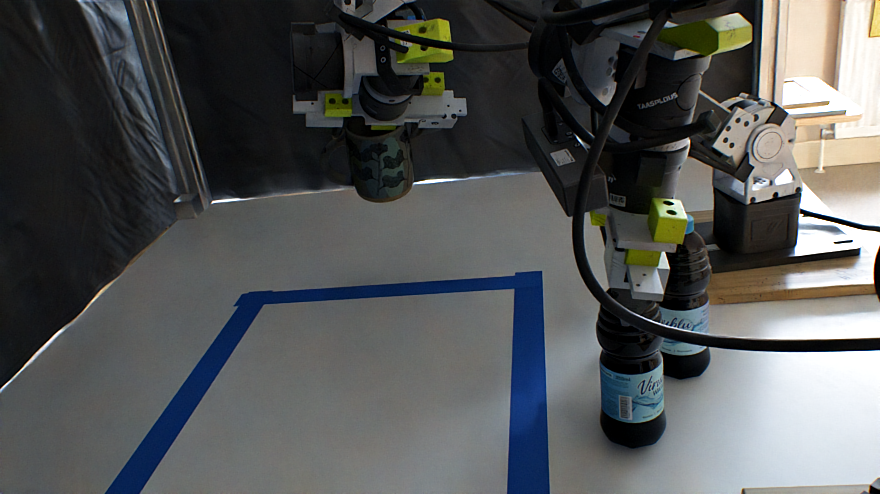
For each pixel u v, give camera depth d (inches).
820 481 24.12
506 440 27.93
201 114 54.44
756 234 36.03
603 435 27.47
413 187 54.17
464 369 32.48
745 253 36.50
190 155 53.97
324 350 35.44
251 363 35.26
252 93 53.27
